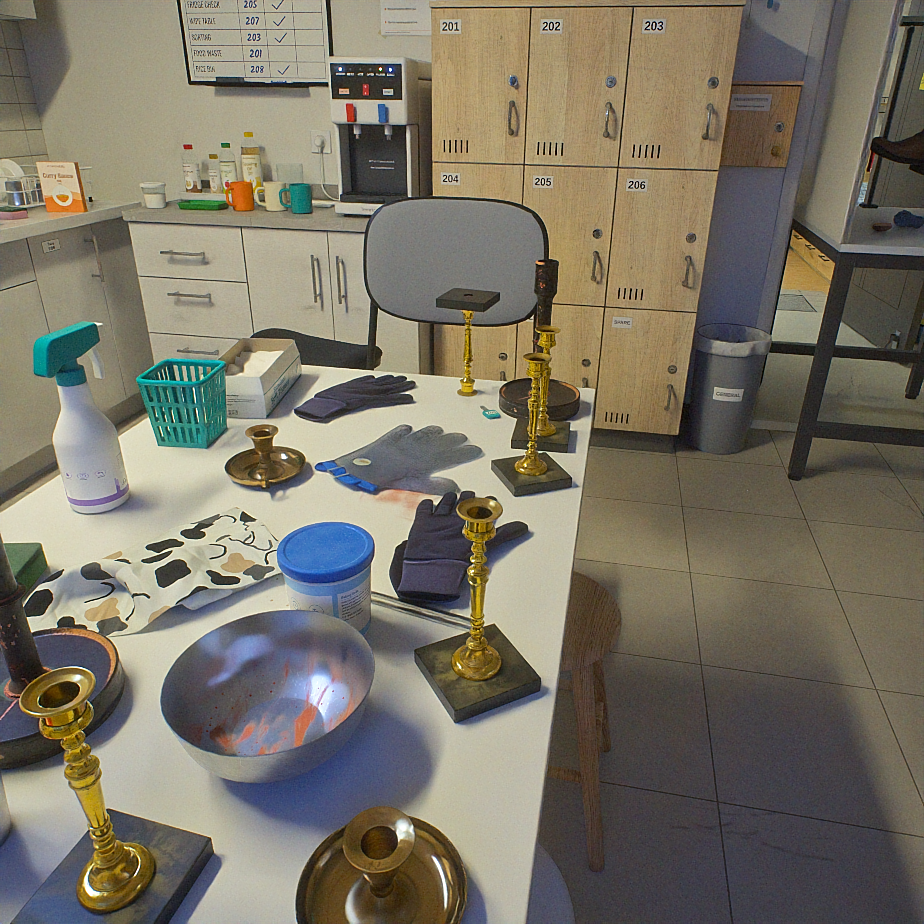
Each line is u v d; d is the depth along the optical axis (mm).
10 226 2304
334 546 720
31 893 504
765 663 1801
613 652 1829
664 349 2653
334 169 2985
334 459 1117
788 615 1972
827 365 2484
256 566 838
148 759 607
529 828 554
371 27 2733
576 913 1239
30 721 608
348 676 658
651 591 2061
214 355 2853
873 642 1877
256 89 2910
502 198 2538
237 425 1228
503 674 680
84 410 919
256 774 541
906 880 1300
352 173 2650
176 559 815
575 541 919
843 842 1366
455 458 1109
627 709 1658
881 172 4232
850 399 3435
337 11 2733
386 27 2720
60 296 2572
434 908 496
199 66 2905
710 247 2831
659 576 2127
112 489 959
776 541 2306
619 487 2616
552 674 704
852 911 1249
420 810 567
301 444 1164
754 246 2798
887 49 2069
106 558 868
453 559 836
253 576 820
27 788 580
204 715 623
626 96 2330
